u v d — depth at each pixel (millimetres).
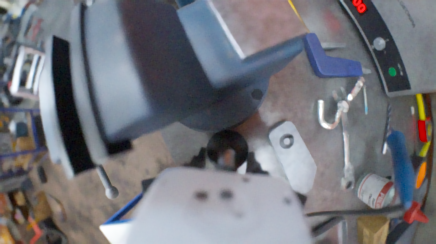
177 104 81
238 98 199
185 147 229
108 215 1263
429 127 135
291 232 57
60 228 1460
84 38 71
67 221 1397
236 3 105
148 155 1187
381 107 192
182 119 207
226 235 56
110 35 68
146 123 74
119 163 1222
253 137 219
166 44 92
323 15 203
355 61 182
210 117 203
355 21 181
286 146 201
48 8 1471
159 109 70
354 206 199
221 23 107
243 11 105
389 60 144
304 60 210
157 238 51
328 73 189
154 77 74
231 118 200
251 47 105
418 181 128
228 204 79
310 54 199
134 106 66
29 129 1072
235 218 68
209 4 108
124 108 67
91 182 1274
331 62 188
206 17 119
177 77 89
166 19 104
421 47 67
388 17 105
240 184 97
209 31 119
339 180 204
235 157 161
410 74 107
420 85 91
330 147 207
